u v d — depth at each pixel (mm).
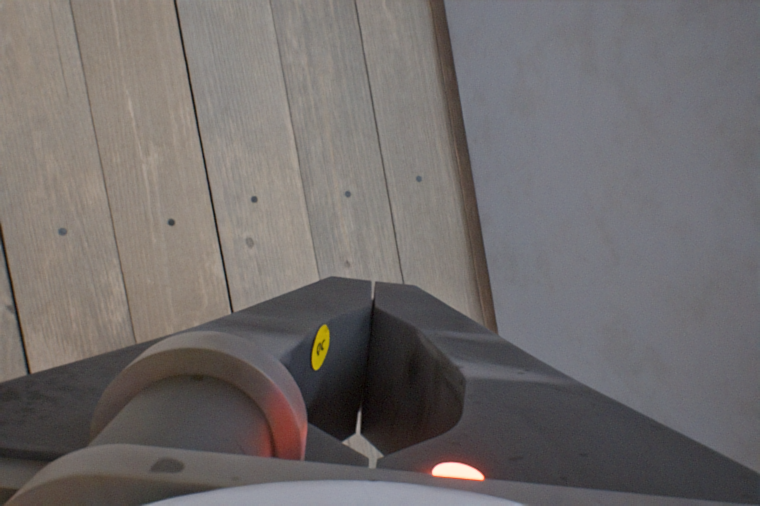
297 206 643
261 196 630
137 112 588
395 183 683
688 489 56
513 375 80
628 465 59
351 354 105
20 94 554
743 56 352
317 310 100
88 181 572
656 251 439
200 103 610
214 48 615
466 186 714
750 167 360
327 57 656
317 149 651
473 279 716
